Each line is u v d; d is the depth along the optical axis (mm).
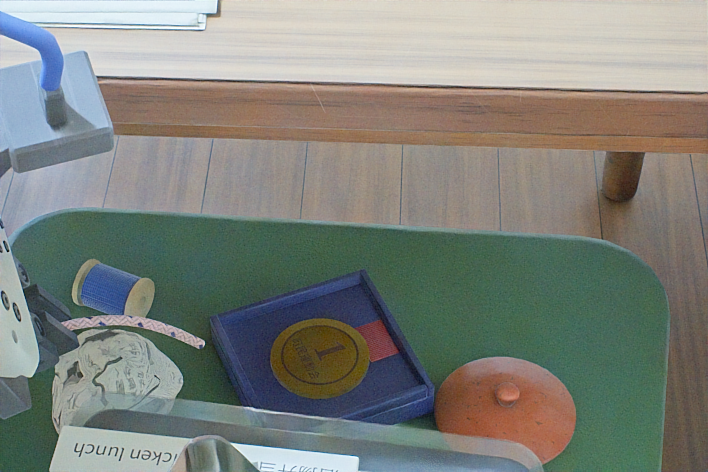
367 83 578
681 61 586
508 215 1536
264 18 606
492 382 806
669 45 593
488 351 837
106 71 583
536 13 607
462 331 847
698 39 596
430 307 860
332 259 886
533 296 866
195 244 895
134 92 584
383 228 905
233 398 815
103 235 900
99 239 898
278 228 904
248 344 822
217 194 1558
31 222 911
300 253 889
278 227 904
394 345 820
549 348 839
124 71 583
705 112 579
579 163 1589
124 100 587
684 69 583
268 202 1549
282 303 837
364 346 816
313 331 823
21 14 604
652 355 836
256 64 586
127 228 904
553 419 792
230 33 599
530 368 818
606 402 813
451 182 1569
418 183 1568
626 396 815
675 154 1598
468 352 837
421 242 895
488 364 820
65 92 528
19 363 590
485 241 896
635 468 783
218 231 902
